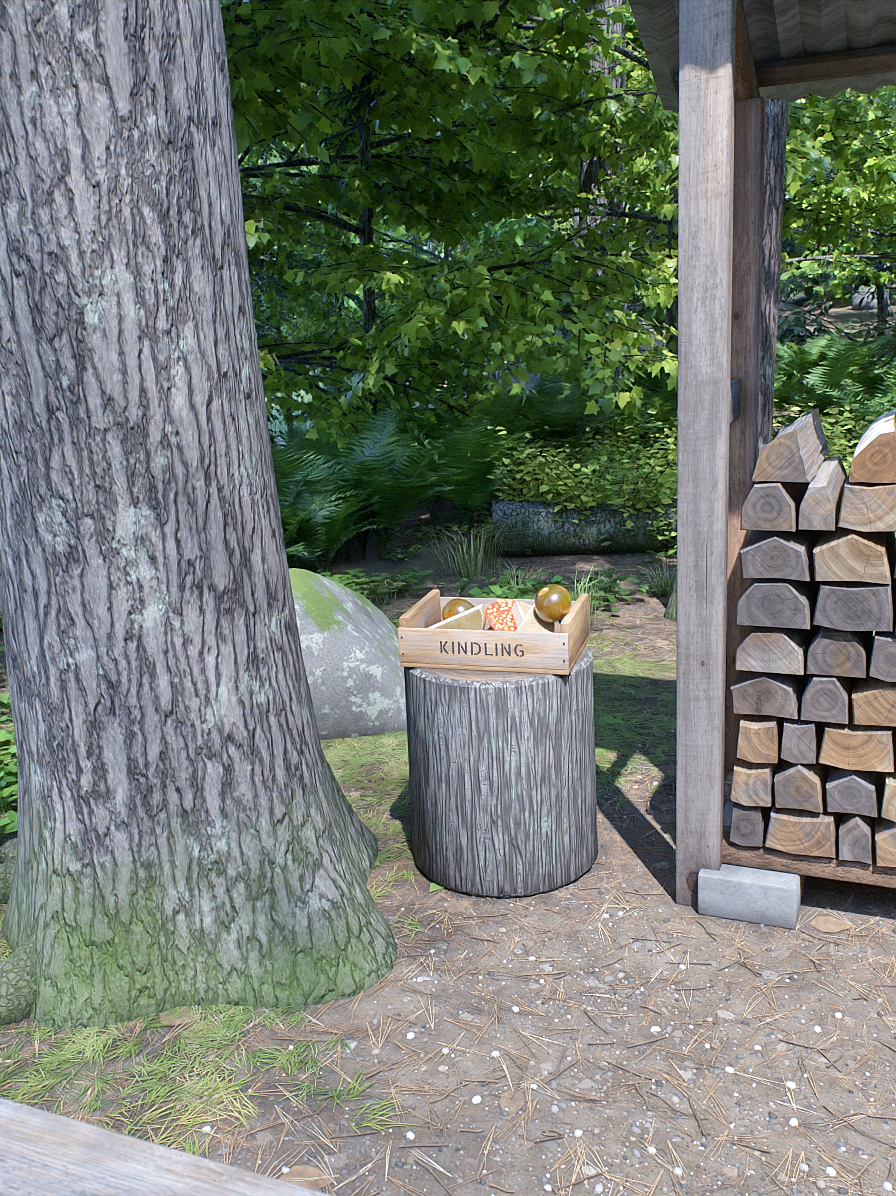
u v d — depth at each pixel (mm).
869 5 2071
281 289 12987
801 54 2243
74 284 1736
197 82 1796
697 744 2170
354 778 2959
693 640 2120
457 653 2287
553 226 32194
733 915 2201
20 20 1633
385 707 3229
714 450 2015
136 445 1819
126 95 1702
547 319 6538
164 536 1867
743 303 2311
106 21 1666
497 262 8295
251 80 5124
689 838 2227
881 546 1987
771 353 3962
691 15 1850
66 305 1740
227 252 1890
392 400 7300
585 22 6131
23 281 1738
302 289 7877
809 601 2077
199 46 1796
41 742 1988
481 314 6526
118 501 1836
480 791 2269
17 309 1759
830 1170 1563
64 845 1991
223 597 1940
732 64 1854
